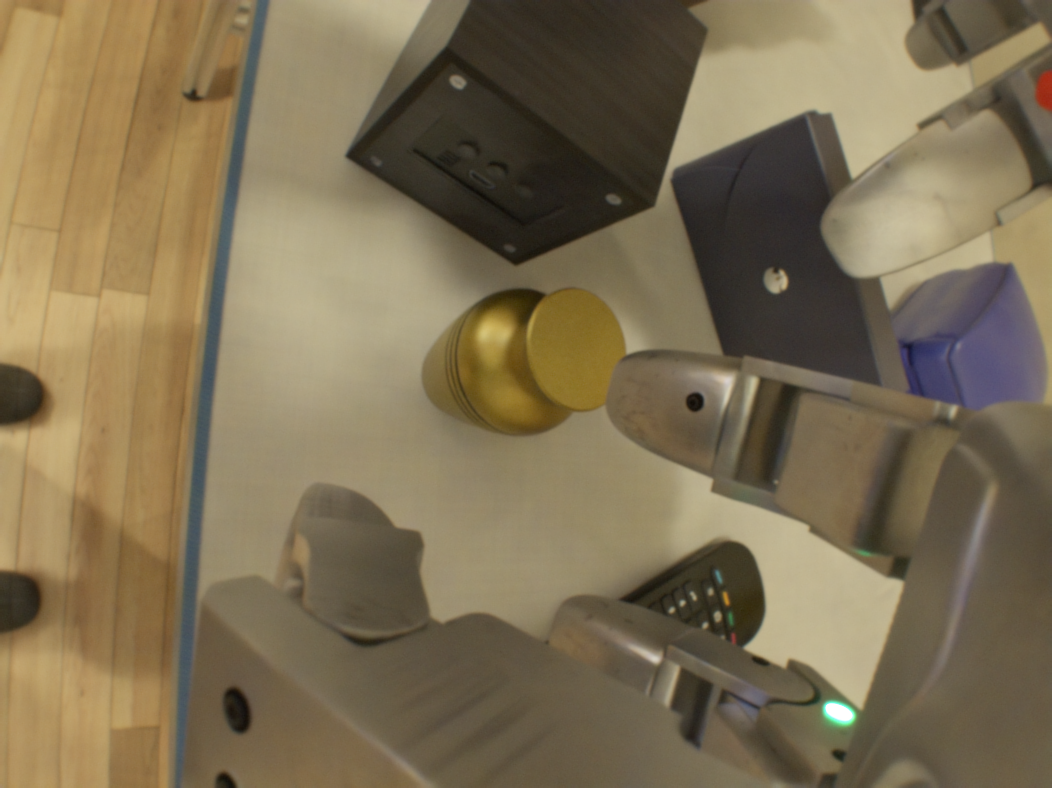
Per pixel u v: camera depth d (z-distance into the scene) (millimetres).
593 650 141
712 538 329
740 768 105
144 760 772
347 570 65
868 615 400
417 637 56
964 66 581
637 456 307
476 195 241
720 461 126
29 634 721
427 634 57
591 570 287
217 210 231
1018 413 64
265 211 226
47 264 769
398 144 226
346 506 88
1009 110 124
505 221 251
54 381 765
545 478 279
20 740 700
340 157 243
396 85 220
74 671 742
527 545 271
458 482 257
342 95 245
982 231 130
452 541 253
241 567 212
